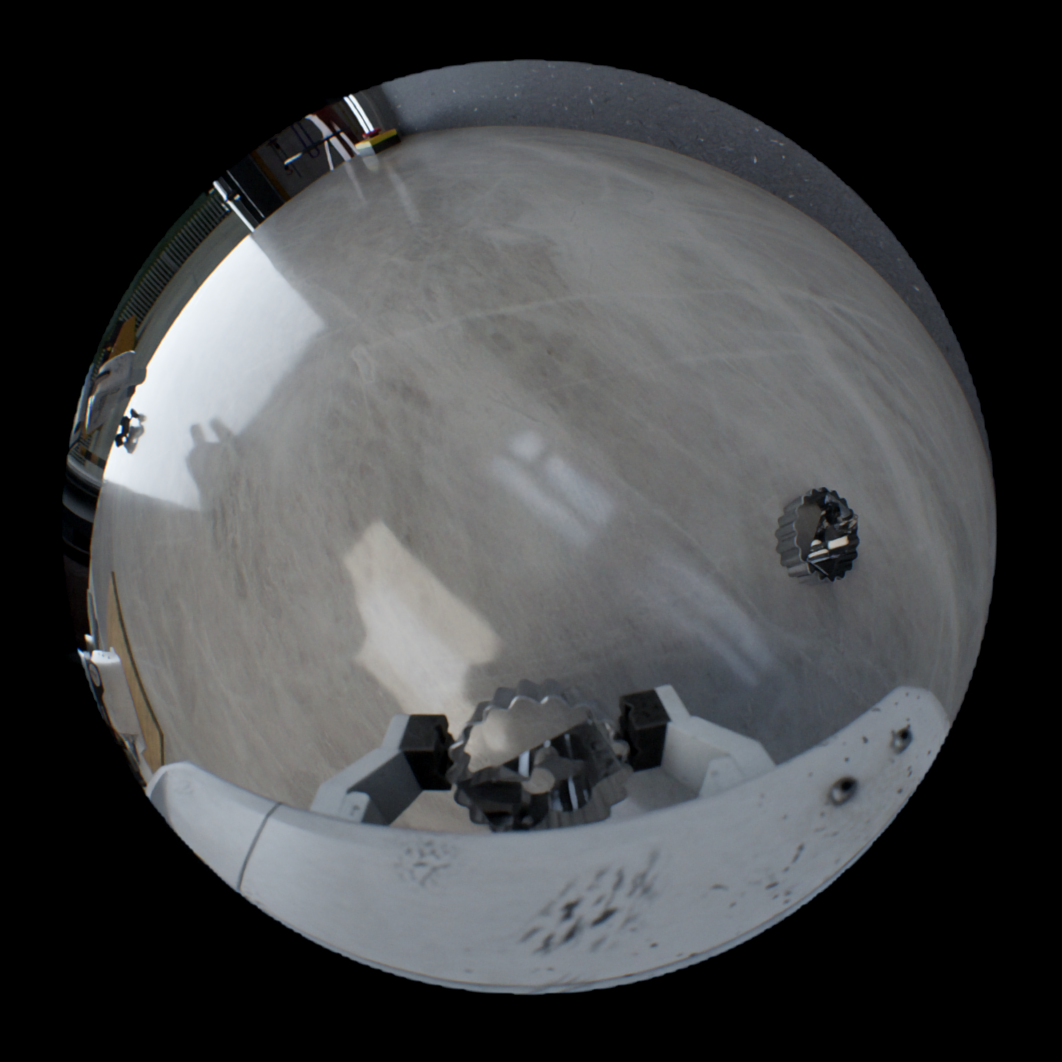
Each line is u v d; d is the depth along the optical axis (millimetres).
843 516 139
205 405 263
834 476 164
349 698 181
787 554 155
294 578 201
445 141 342
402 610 187
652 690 92
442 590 185
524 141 298
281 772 176
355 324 238
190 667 206
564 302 212
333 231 295
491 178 270
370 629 187
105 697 126
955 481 135
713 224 215
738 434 178
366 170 357
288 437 225
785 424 175
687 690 158
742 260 203
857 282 185
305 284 271
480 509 191
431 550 191
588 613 173
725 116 111
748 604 161
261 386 245
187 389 285
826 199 148
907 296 154
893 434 159
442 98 255
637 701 89
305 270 280
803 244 201
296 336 251
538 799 79
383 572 192
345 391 223
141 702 207
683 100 119
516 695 90
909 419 157
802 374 179
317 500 209
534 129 314
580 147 275
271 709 187
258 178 952
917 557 141
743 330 190
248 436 235
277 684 189
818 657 147
